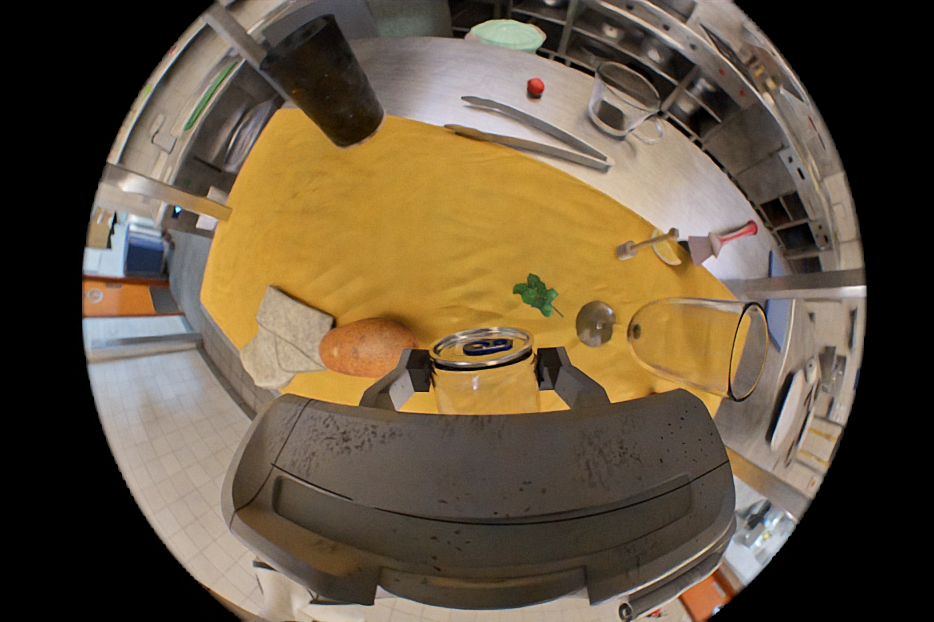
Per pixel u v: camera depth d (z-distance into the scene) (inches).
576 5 21.64
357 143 11.48
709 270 10.64
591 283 11.04
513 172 11.28
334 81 6.70
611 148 11.06
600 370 10.96
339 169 11.77
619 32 25.92
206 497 14.35
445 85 11.58
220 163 26.63
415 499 2.12
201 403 34.03
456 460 2.58
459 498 2.15
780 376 9.68
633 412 2.87
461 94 11.51
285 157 12.06
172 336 36.46
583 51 39.40
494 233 11.29
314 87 6.32
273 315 10.79
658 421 2.62
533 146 10.99
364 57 12.00
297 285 11.79
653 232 10.28
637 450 2.34
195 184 22.35
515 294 11.21
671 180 10.83
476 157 11.38
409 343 9.61
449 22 29.68
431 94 11.61
